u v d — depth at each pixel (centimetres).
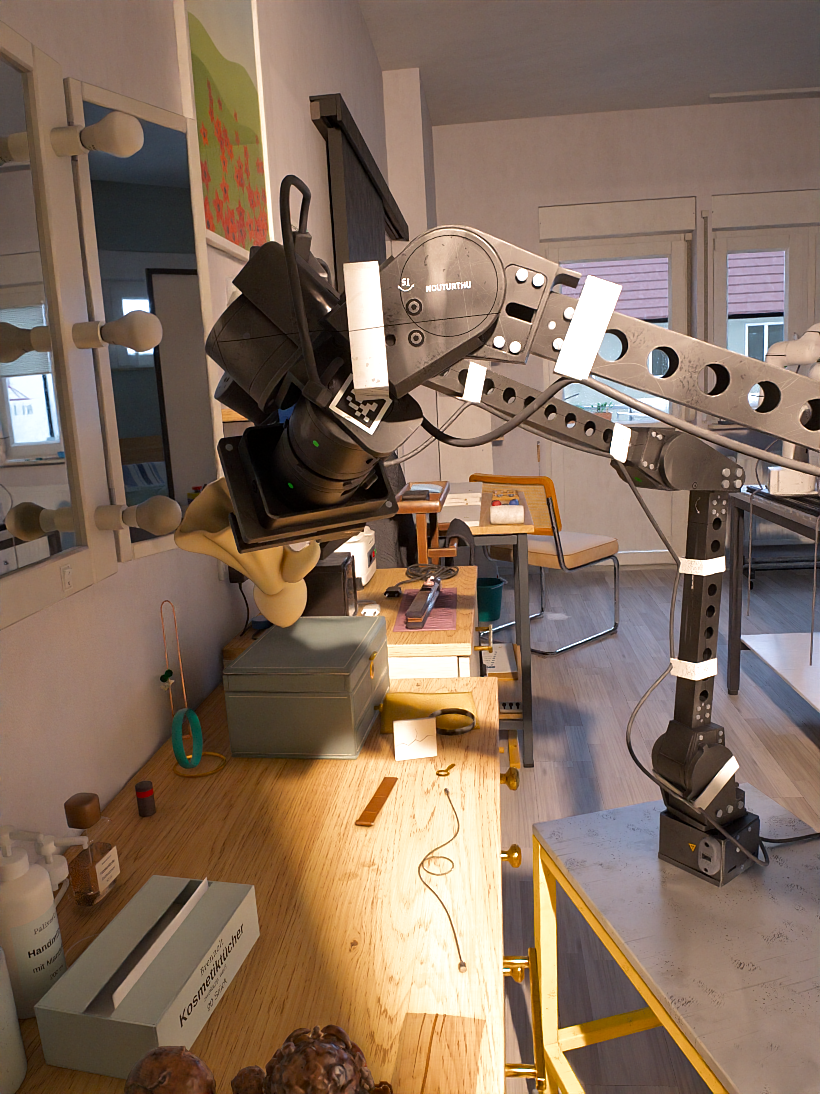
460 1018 58.7
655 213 483.3
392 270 39.3
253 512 49.6
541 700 315.1
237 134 153.4
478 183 488.2
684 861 104.0
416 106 397.4
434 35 357.9
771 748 261.5
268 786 97.1
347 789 95.3
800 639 297.2
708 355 40.2
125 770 100.9
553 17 345.3
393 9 330.6
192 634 125.2
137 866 81.1
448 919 70.3
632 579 499.6
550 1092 124.6
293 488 48.4
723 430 501.5
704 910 95.7
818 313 494.3
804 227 487.1
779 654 282.7
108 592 98.4
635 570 523.0
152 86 115.6
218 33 143.3
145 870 80.3
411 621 140.3
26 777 79.5
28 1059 56.4
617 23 353.6
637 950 89.6
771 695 305.2
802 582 467.8
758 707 294.9
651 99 454.3
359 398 41.1
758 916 93.8
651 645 372.6
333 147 233.8
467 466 431.8
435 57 382.4
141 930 63.1
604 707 304.4
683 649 100.0
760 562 477.9
